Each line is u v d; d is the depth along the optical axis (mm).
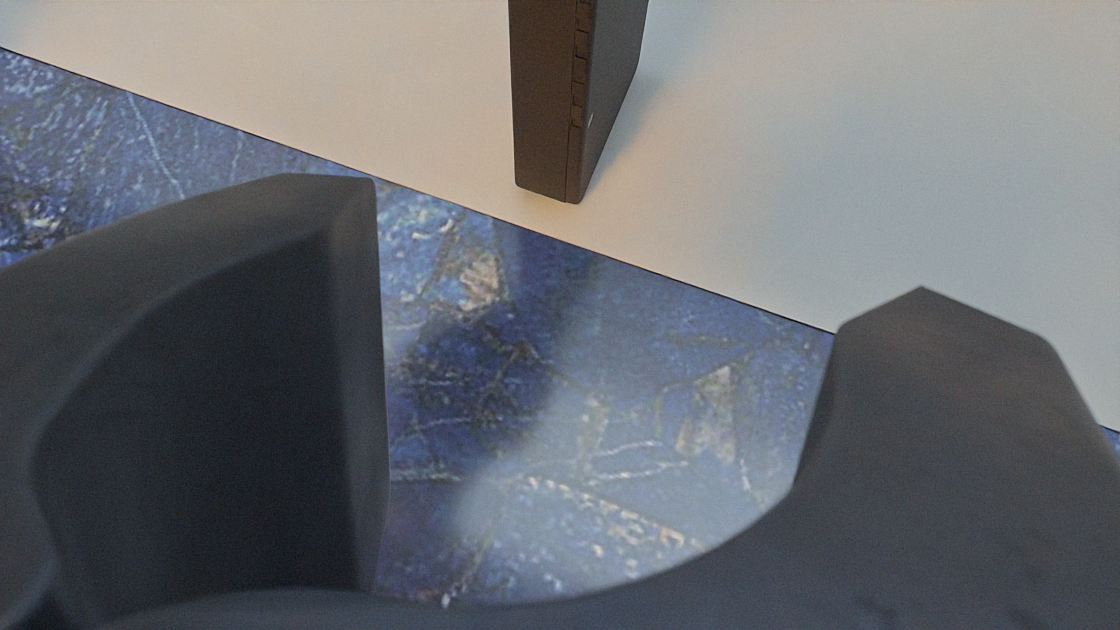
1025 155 344
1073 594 55
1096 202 336
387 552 282
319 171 336
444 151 339
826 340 314
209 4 364
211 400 86
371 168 335
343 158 337
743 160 340
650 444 298
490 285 319
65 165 334
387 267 321
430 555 282
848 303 318
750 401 304
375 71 353
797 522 58
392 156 338
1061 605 54
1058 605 54
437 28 361
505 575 280
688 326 315
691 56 359
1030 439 72
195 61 353
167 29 358
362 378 122
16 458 57
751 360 310
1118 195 338
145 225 92
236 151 338
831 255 325
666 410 302
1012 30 367
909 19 368
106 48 354
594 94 275
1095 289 322
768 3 370
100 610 70
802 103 351
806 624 51
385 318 313
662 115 347
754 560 54
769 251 325
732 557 55
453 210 331
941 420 72
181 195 331
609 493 291
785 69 357
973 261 326
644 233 327
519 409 301
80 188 331
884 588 54
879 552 56
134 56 353
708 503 291
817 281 321
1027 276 324
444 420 299
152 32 358
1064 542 60
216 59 353
